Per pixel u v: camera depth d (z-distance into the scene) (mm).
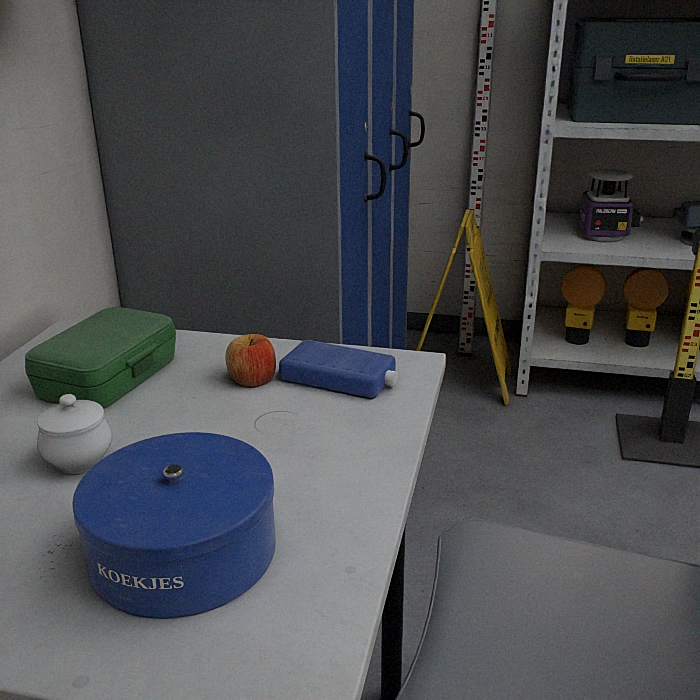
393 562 817
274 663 685
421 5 2611
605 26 2166
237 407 1097
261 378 1140
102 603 753
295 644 704
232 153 1441
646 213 2735
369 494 908
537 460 2278
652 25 2140
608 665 1043
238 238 1512
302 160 1416
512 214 2843
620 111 2250
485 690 997
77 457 925
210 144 1443
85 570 795
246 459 820
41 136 1326
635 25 2149
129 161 1495
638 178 2691
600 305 2914
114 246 1583
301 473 948
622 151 2665
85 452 927
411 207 2917
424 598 1775
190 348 1275
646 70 2187
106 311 1229
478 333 3074
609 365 2512
